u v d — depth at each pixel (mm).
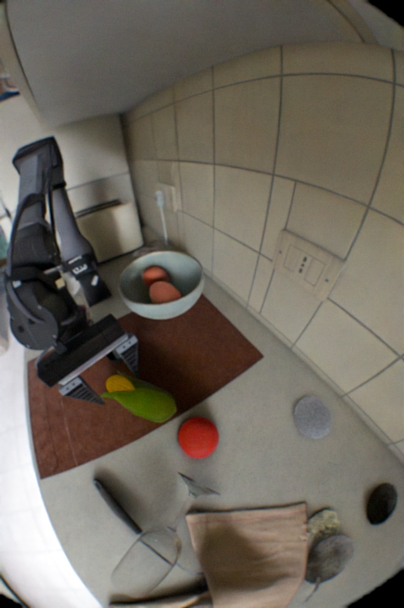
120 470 238
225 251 454
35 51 67
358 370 241
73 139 519
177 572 113
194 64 198
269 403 306
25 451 827
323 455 221
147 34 100
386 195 131
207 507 194
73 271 442
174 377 357
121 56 143
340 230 201
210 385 341
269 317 410
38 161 230
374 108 88
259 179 277
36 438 261
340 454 214
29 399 318
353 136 128
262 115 205
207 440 226
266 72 153
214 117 278
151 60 172
